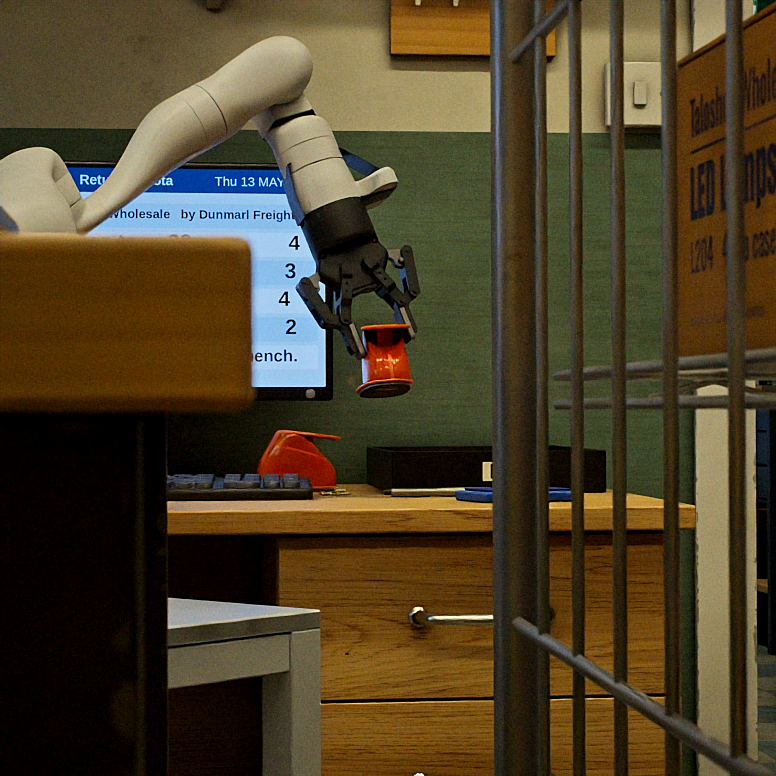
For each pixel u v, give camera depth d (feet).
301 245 8.551
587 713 6.937
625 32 9.177
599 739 6.941
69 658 1.226
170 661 5.484
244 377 1.141
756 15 2.911
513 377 3.599
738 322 2.166
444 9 9.043
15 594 1.223
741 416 2.166
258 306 8.523
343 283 7.489
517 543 3.596
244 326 1.141
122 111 8.951
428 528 6.821
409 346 9.070
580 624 3.045
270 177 8.534
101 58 8.943
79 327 1.131
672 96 2.462
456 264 9.094
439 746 6.886
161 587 3.252
